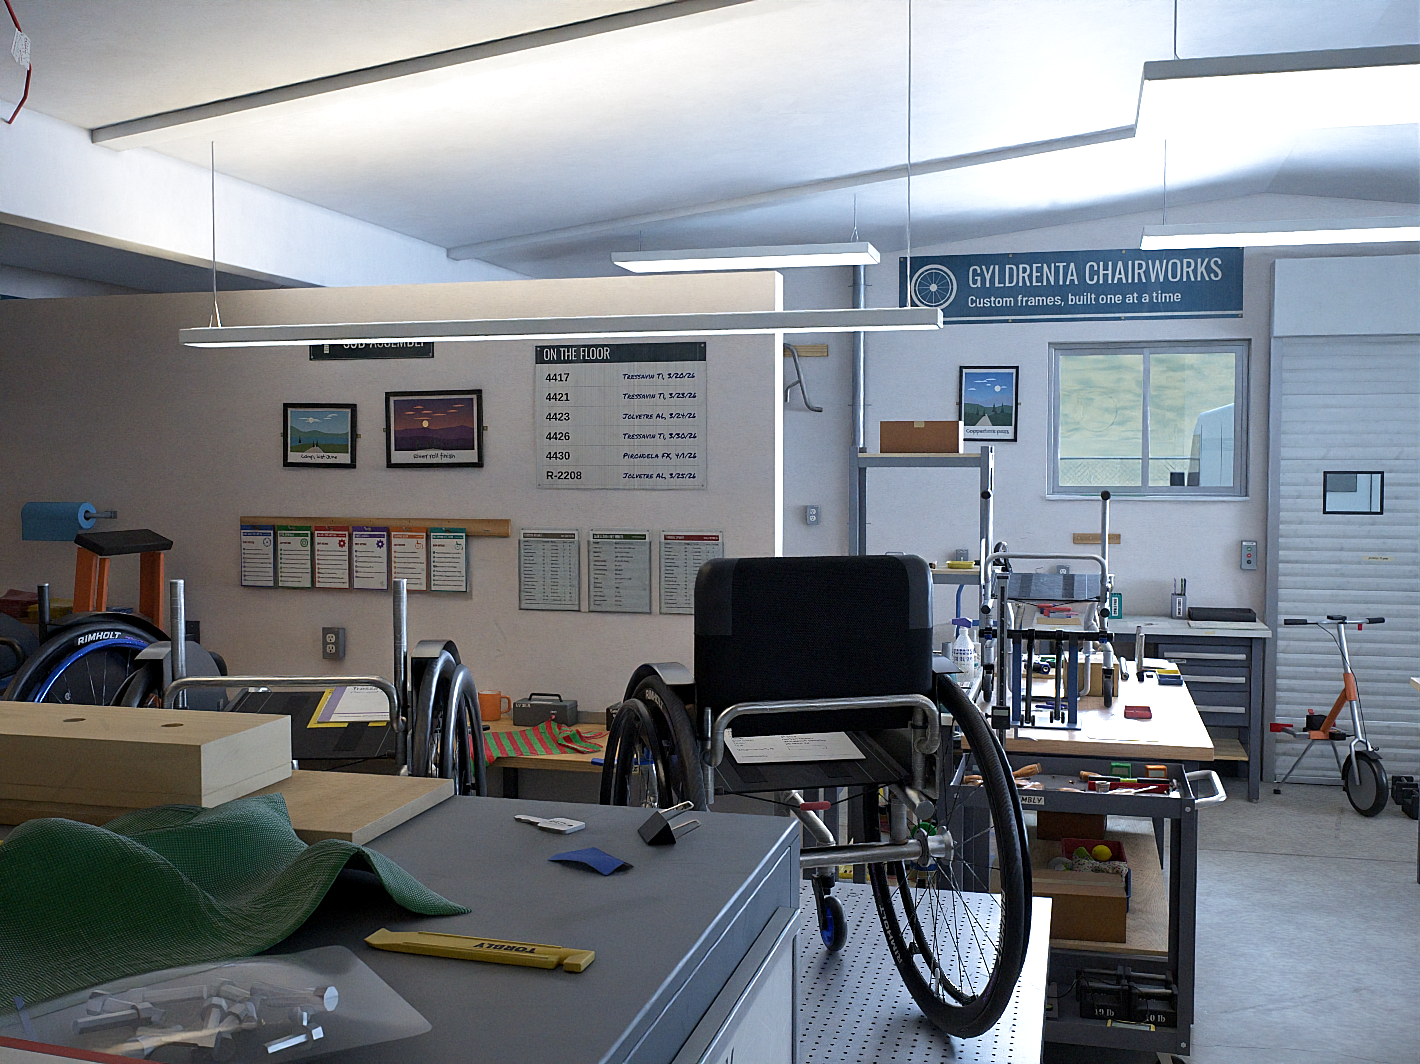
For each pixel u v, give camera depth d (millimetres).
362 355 5041
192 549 5261
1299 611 7595
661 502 4783
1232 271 7651
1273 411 7555
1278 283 7411
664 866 827
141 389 5286
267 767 978
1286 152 6602
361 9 3514
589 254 7121
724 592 2035
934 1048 2180
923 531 8149
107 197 4276
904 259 8103
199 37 3569
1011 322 7966
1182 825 3772
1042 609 7884
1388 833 6579
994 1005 2043
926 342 8095
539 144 4958
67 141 4103
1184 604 7614
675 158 5383
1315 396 7553
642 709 2072
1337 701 7129
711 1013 706
